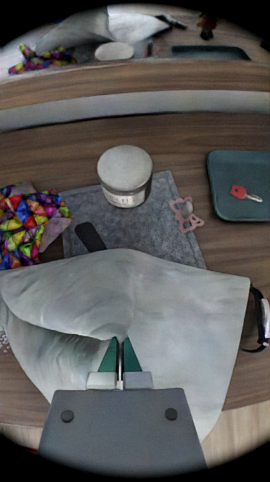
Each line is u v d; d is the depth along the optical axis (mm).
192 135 364
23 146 358
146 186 274
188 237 291
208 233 297
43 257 285
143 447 74
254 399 222
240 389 227
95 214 304
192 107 397
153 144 356
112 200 292
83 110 380
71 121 399
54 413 87
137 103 379
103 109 384
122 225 298
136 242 288
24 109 357
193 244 287
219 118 381
